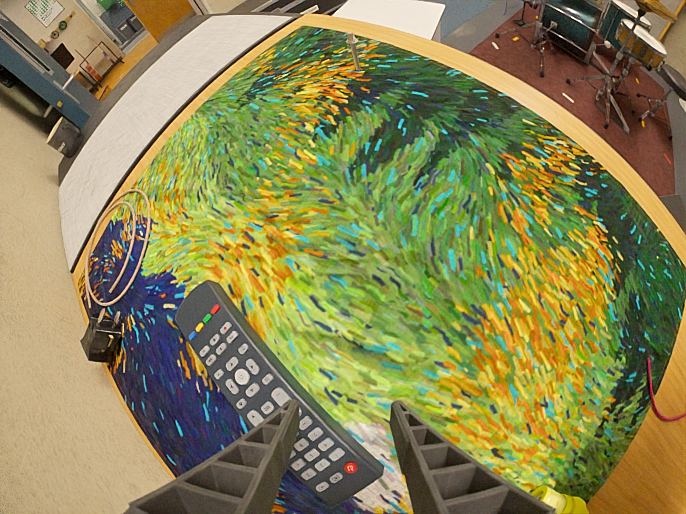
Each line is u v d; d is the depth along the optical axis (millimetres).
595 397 142
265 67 317
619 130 996
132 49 3165
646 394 118
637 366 132
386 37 292
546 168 203
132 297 262
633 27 411
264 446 80
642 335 138
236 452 77
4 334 133
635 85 1014
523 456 147
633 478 90
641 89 990
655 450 89
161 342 238
